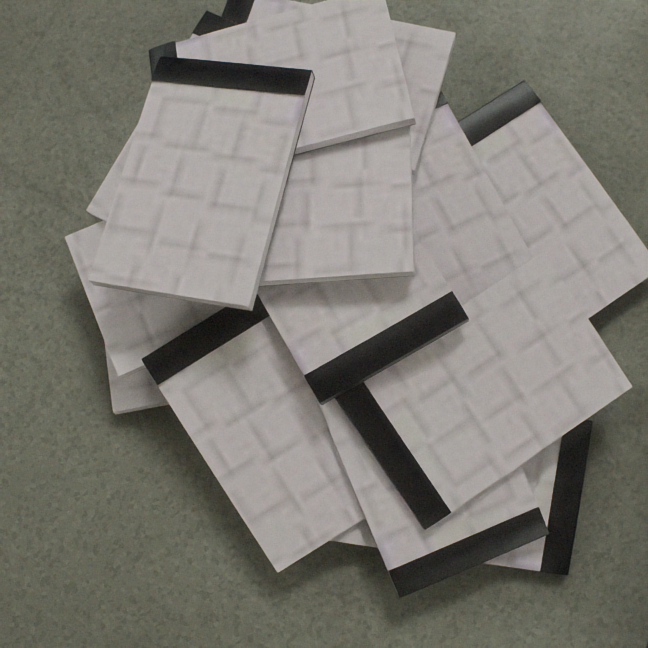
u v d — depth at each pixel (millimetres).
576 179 771
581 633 734
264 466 716
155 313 736
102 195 748
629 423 766
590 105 820
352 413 700
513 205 766
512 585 742
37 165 817
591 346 717
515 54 831
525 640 734
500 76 827
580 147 813
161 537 754
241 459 715
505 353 712
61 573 749
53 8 847
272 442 717
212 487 761
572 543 734
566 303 717
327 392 688
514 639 734
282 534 714
